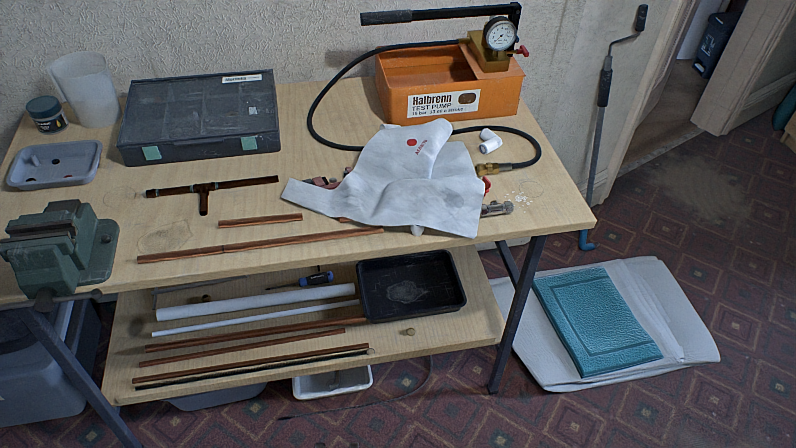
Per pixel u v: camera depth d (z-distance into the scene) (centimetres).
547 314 193.0
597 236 223.3
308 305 167.6
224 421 167.1
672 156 259.6
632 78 191.1
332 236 108.4
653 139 268.3
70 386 159.2
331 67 149.9
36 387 151.3
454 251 183.9
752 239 224.2
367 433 165.7
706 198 240.3
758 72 247.7
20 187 115.0
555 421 169.6
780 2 225.4
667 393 176.9
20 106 140.7
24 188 115.4
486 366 182.0
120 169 122.0
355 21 141.9
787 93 288.6
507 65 130.4
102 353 181.9
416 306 167.8
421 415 169.9
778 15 227.9
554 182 122.5
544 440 165.5
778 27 231.5
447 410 171.2
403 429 166.8
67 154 123.9
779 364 185.1
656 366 180.3
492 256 214.6
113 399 145.7
